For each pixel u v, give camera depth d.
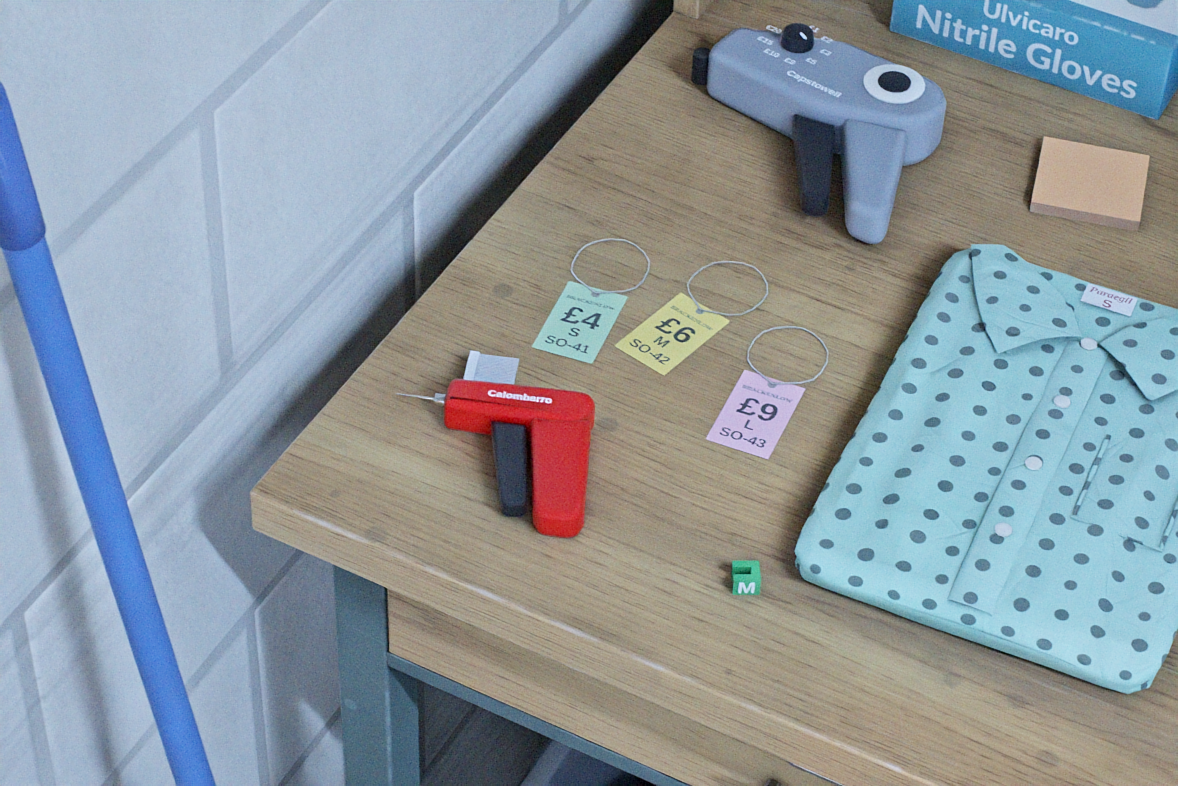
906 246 1.785
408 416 1.652
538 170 1.831
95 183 1.428
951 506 1.569
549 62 1.953
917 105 1.825
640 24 2.097
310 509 1.591
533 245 1.774
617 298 1.737
